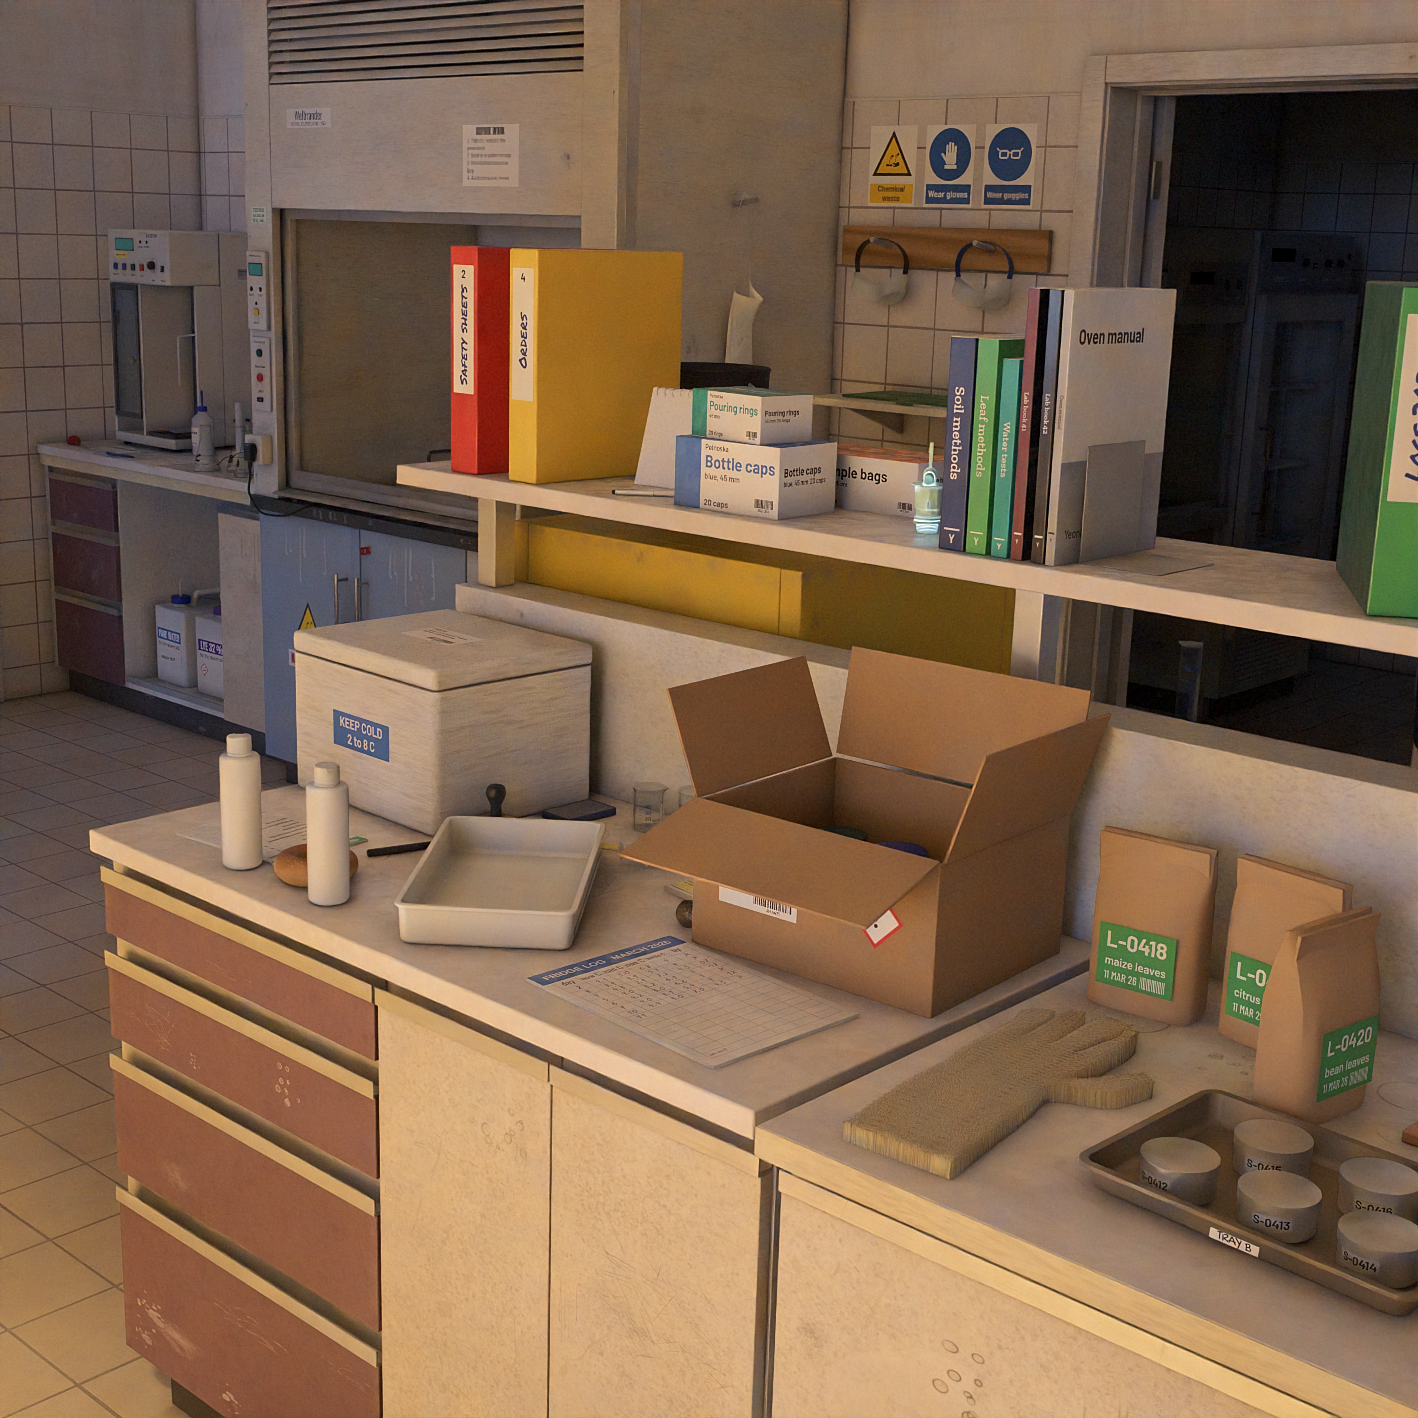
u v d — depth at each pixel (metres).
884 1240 1.755
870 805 2.387
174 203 7.061
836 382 5.270
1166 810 2.197
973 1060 1.904
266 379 5.619
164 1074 2.624
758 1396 1.918
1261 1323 1.489
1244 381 6.845
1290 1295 1.530
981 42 4.806
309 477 5.632
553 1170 2.065
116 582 6.670
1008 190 4.808
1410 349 1.841
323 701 2.733
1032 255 4.771
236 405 6.827
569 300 2.664
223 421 6.801
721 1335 1.926
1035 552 2.153
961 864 2.042
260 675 6.165
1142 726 2.235
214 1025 2.487
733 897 2.198
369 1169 2.300
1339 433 7.351
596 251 2.684
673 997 2.076
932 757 2.325
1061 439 2.107
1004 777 2.013
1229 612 1.982
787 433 2.446
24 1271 3.214
